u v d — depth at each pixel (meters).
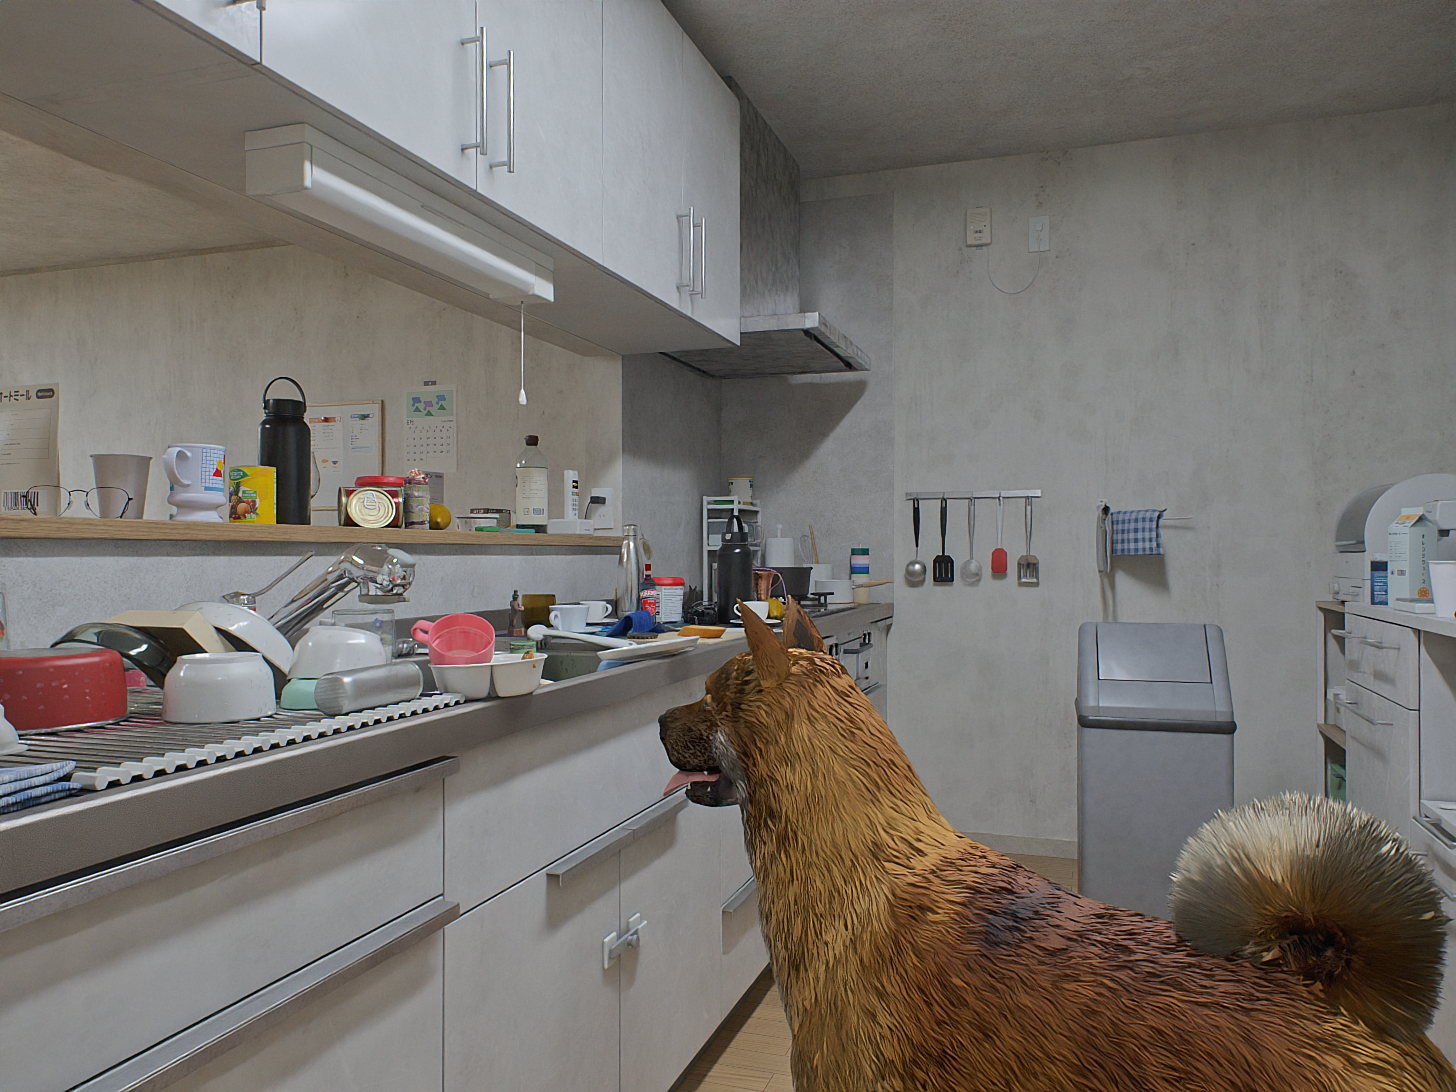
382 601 1.443
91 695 1.040
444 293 2.421
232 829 0.884
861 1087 1.275
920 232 3.781
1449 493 2.827
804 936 1.349
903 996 1.247
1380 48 2.915
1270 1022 1.044
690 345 3.025
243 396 4.735
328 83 1.407
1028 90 3.167
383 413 4.500
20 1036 0.734
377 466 4.499
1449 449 3.266
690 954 1.947
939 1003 1.220
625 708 1.678
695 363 3.558
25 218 4.374
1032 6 2.682
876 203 3.828
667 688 1.844
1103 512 3.563
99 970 0.791
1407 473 3.301
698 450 3.780
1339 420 3.360
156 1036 0.839
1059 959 1.169
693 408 3.734
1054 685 3.631
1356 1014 1.029
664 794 1.588
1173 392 3.514
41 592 1.420
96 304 5.009
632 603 2.749
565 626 2.293
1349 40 2.869
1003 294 3.689
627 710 1.686
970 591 3.722
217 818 0.865
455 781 1.231
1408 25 2.790
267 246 4.680
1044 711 3.642
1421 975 1.014
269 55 1.306
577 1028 1.521
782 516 3.937
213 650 1.176
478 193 1.756
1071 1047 1.122
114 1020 0.804
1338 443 3.361
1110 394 3.577
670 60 2.547
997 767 3.691
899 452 3.802
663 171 2.504
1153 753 2.604
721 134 2.896
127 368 4.949
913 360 3.787
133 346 4.937
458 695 1.260
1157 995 1.101
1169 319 3.519
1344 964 1.040
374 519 2.121
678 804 1.830
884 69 3.027
